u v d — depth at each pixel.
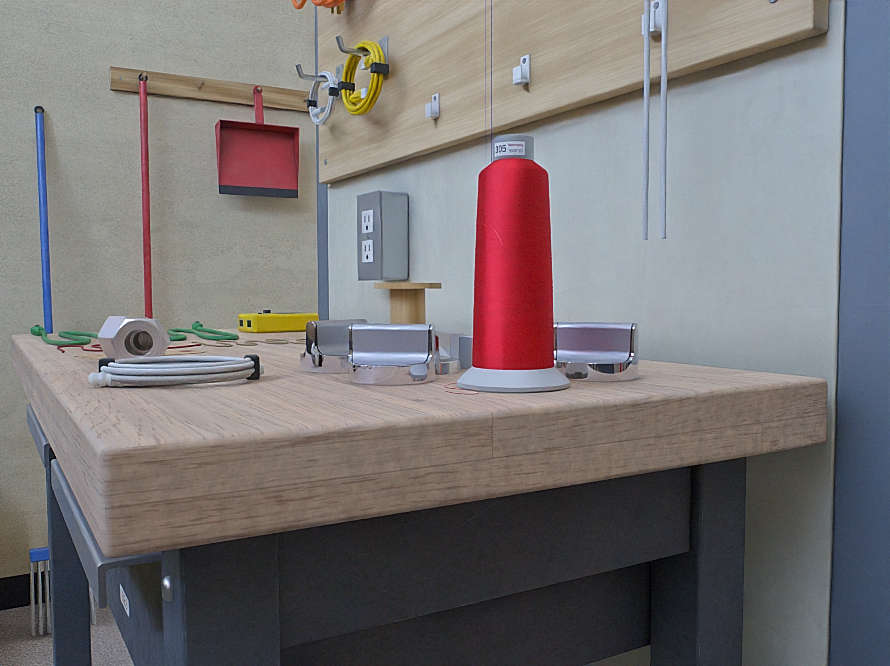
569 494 0.468
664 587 0.545
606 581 0.542
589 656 0.538
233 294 2.710
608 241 0.728
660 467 0.446
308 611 0.388
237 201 2.701
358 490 0.351
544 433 0.402
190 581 0.350
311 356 0.565
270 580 0.369
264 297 2.765
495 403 0.409
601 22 0.700
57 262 2.430
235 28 2.667
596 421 0.420
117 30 2.482
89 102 2.452
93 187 2.470
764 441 0.490
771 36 0.552
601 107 0.730
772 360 0.582
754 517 0.600
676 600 0.536
